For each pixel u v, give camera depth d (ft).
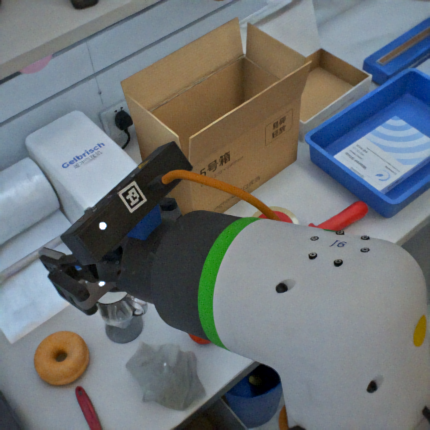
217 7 4.378
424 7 5.456
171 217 1.868
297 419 1.362
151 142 3.750
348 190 4.156
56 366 3.313
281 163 4.231
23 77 3.653
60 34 2.683
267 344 1.295
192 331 1.497
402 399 1.250
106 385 3.367
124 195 1.538
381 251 1.219
